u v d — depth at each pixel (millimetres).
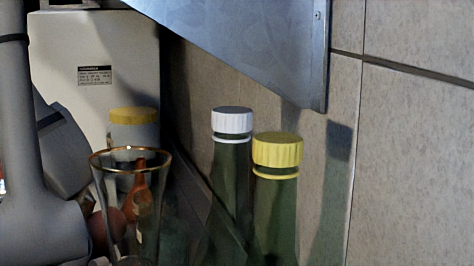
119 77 1065
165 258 738
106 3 1177
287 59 443
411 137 332
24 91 534
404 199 342
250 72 436
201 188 847
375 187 378
